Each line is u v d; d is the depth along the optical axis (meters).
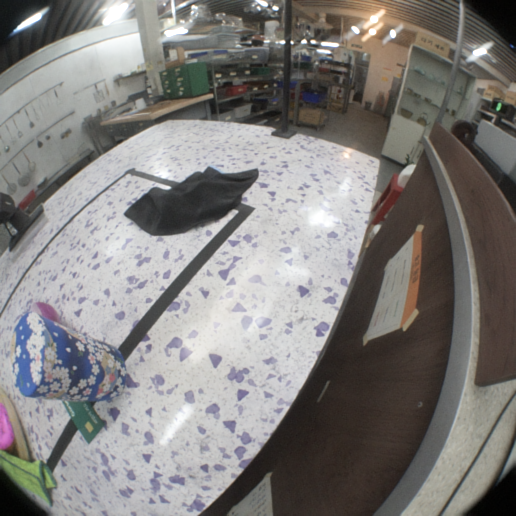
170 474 0.100
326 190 0.335
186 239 0.274
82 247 0.276
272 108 1.924
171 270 0.244
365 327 0.486
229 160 0.408
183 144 0.492
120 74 1.593
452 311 0.169
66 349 0.096
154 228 0.281
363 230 0.277
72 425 0.108
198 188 0.311
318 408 0.417
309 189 0.336
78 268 0.249
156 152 0.478
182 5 1.023
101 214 0.326
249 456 0.121
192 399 0.156
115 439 0.115
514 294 0.067
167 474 0.100
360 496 0.080
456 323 0.136
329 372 0.543
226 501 0.290
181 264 0.249
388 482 0.073
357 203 0.315
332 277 0.232
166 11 1.168
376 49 2.763
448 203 0.244
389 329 0.337
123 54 1.441
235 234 0.276
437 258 0.265
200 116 1.231
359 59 4.670
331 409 0.348
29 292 0.216
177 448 0.122
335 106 3.615
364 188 0.343
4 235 1.282
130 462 0.100
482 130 0.231
